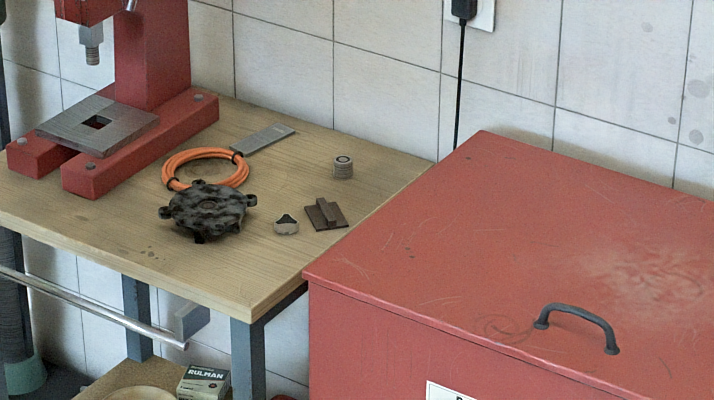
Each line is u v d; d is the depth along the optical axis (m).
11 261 3.448
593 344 2.269
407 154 2.907
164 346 3.473
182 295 2.596
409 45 2.816
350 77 2.912
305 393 3.305
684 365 2.231
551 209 2.549
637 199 2.574
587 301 2.351
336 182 2.829
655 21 2.549
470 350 2.309
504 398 2.312
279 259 2.638
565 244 2.470
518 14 2.675
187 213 2.667
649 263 2.430
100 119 2.894
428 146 2.884
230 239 2.684
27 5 3.268
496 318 2.317
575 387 2.237
